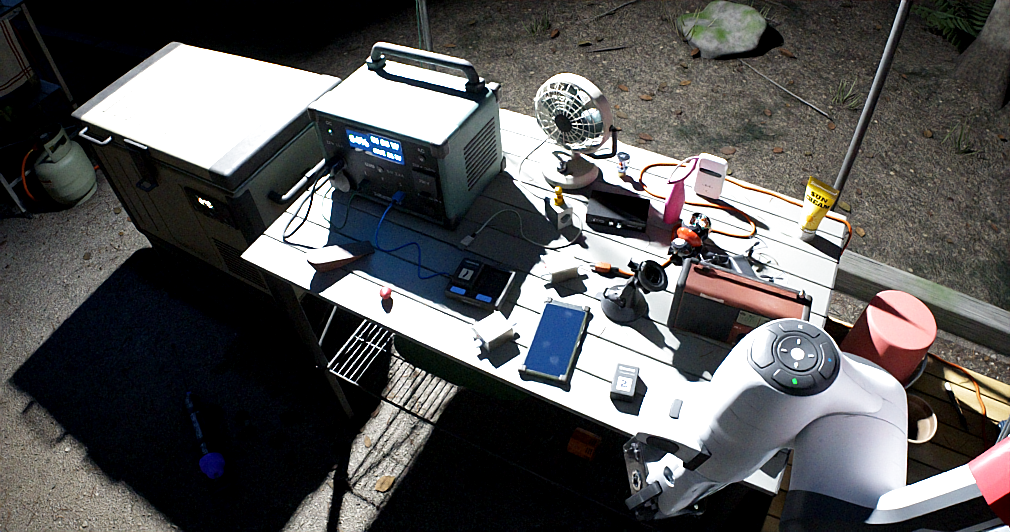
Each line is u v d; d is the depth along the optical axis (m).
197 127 1.399
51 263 2.269
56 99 3.151
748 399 0.459
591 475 1.634
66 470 1.677
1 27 2.028
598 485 1.615
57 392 1.864
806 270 1.121
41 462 1.693
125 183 1.632
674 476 0.607
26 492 1.625
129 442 1.740
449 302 1.117
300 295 1.654
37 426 1.778
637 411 0.958
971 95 2.552
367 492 1.631
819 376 0.434
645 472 0.735
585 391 0.987
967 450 1.117
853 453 0.437
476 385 1.483
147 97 1.519
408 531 1.557
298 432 1.755
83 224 2.409
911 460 1.120
